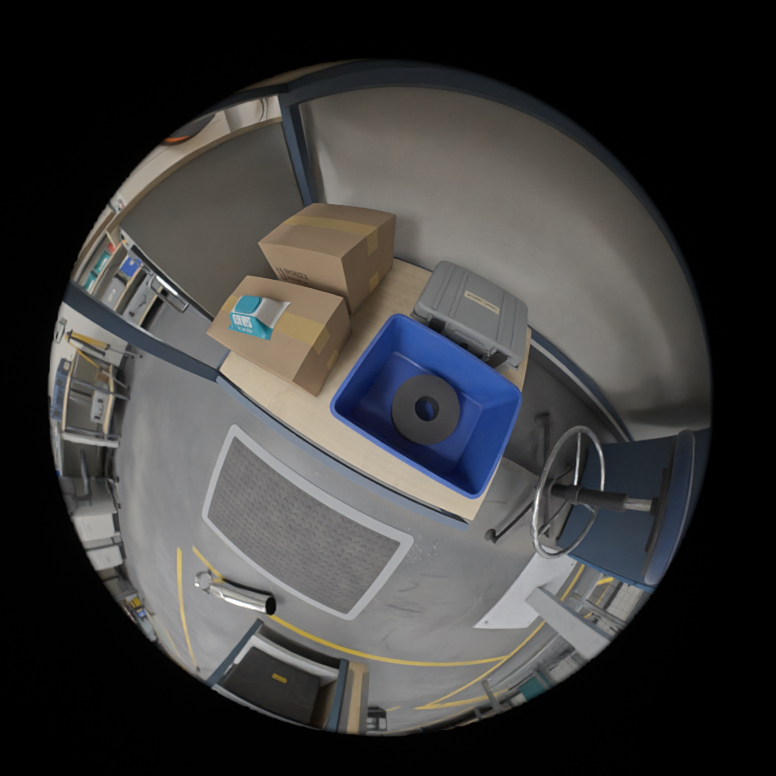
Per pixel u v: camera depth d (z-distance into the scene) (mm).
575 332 430
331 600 469
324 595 474
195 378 672
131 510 434
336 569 509
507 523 545
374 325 492
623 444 359
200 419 628
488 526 547
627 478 277
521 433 624
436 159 219
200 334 729
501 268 443
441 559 522
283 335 332
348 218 343
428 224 433
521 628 350
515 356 364
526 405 648
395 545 534
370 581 498
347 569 509
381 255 430
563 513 532
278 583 477
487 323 379
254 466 588
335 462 435
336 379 459
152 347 224
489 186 231
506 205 255
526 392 660
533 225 258
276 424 453
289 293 357
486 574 493
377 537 542
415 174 284
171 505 516
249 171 206
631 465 279
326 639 397
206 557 470
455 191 291
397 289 521
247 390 452
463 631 403
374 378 450
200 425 622
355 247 319
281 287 362
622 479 302
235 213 289
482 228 359
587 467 534
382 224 337
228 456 594
